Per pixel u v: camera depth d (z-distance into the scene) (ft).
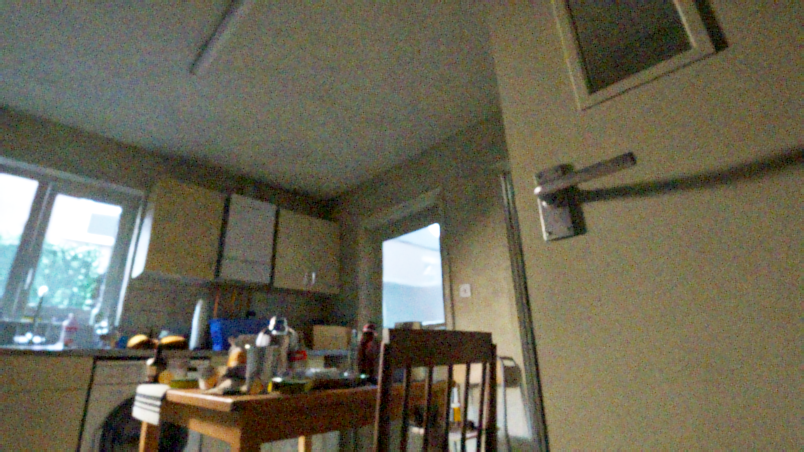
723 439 1.145
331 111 8.554
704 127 1.376
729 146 1.308
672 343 1.302
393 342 2.439
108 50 6.562
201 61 6.676
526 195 1.845
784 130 1.206
